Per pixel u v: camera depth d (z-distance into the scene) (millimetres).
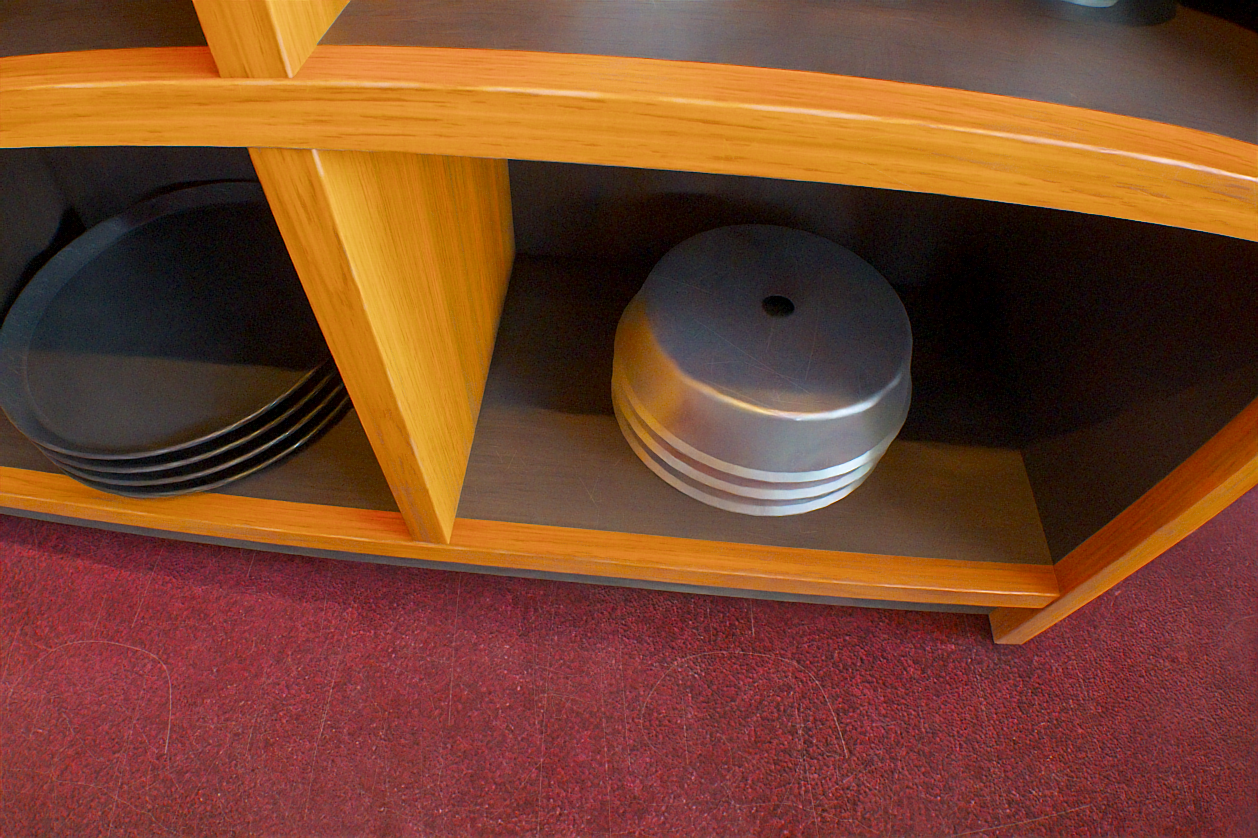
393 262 373
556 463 612
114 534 687
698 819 550
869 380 524
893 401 538
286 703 596
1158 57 282
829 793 562
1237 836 515
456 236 503
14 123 258
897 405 551
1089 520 519
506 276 727
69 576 657
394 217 368
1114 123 241
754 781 568
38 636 618
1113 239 511
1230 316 389
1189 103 257
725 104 236
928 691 613
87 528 690
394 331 384
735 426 519
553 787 563
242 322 618
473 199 547
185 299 635
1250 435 368
